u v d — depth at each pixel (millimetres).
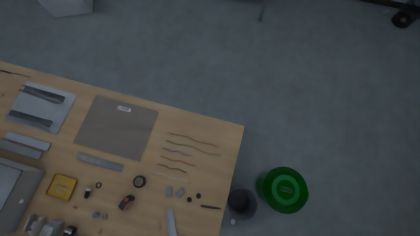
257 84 2151
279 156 1929
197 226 980
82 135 1110
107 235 968
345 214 1782
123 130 1119
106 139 1104
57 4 2250
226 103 2086
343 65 2220
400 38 2326
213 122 1133
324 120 2035
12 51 2263
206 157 1077
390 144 1965
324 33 2344
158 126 1126
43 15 2410
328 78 2173
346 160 1919
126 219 988
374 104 2087
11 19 2392
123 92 2120
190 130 1120
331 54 2261
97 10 2434
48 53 2257
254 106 2077
